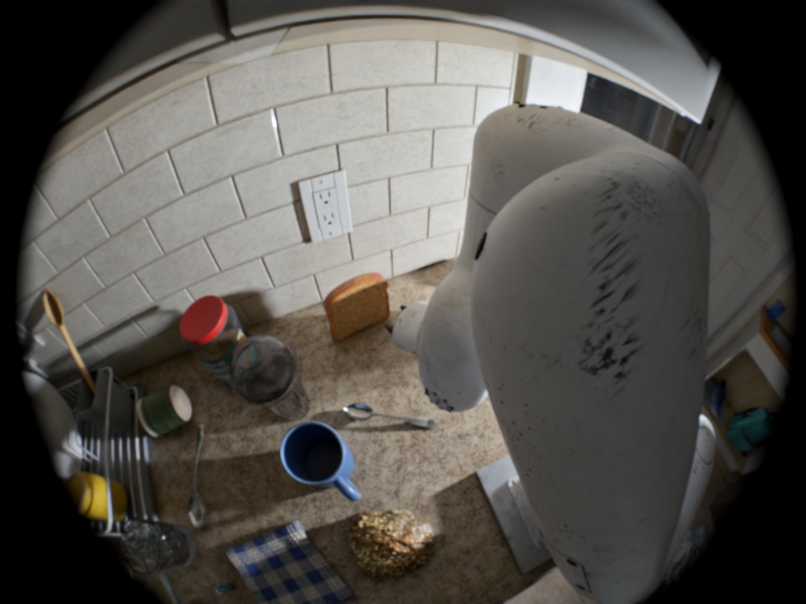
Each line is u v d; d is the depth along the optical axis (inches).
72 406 13.16
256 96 10.07
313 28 2.52
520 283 2.34
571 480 2.28
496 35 3.61
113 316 12.90
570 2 1.98
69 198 6.77
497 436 15.96
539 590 27.33
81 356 12.41
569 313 2.00
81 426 11.61
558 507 2.61
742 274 35.76
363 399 17.61
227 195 13.09
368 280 17.81
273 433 15.75
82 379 10.63
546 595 26.30
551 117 4.72
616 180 2.08
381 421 16.71
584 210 2.01
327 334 20.66
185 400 15.20
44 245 6.76
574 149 4.47
